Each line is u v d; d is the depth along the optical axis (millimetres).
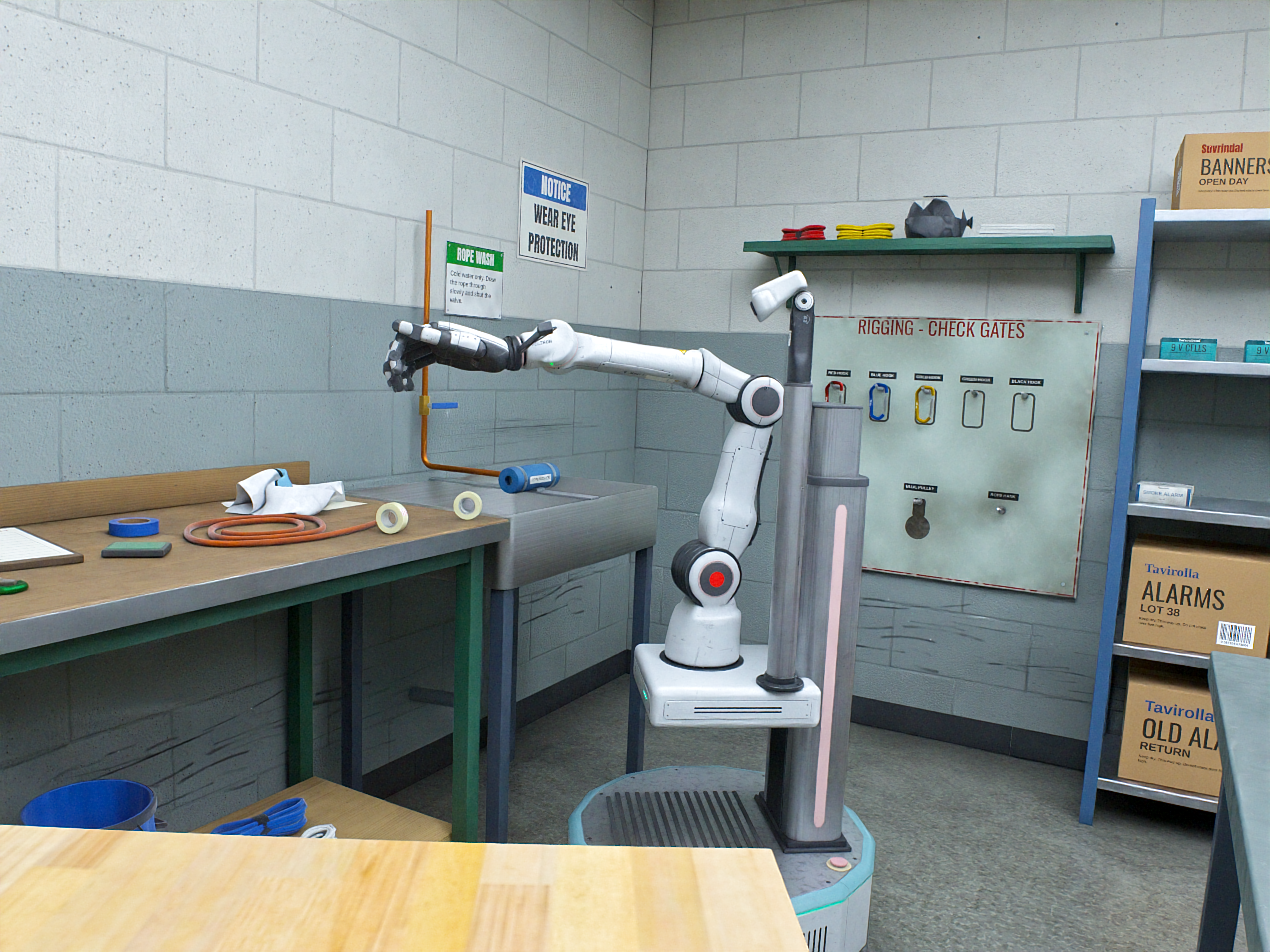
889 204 3129
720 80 3382
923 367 3095
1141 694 2546
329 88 2205
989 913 2150
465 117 2633
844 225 3040
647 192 3554
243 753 2163
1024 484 2972
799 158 3263
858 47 3135
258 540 1579
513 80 2803
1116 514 2511
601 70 3212
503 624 2037
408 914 472
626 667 3754
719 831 1955
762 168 3330
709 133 3416
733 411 1893
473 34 2627
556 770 2839
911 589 3193
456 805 2006
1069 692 2974
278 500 1862
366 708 2507
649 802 2071
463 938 454
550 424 3144
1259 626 2396
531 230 2946
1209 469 2739
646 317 3596
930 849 2443
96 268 1761
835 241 2983
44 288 1680
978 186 2989
